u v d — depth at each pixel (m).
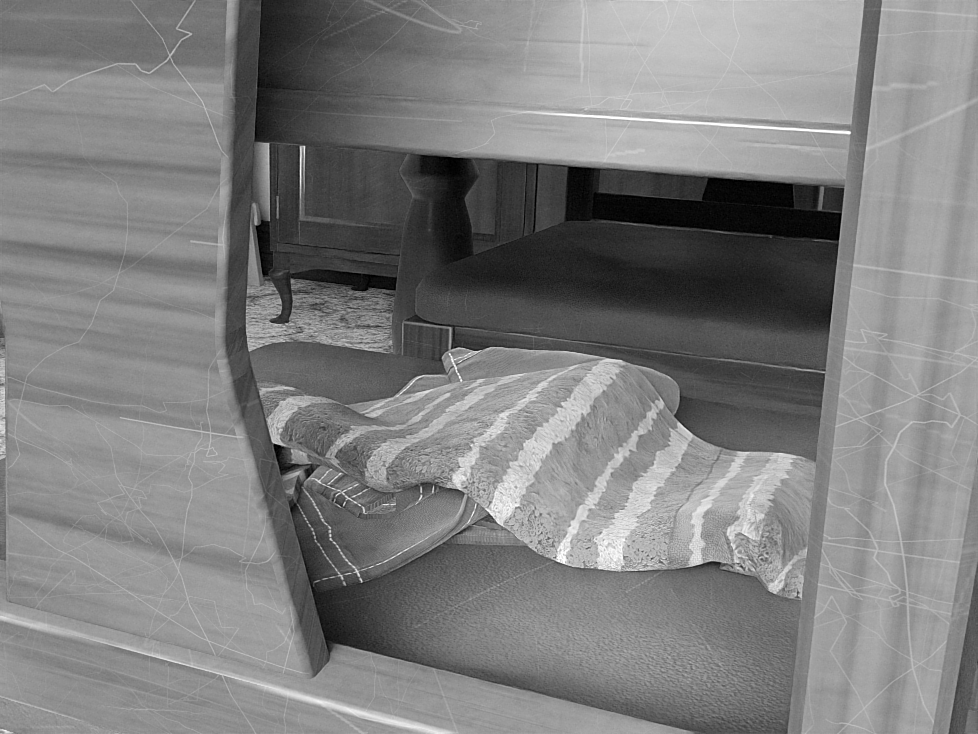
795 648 0.377
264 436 0.286
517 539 0.435
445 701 0.291
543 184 2.512
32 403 0.301
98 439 0.297
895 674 0.229
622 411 0.499
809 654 0.235
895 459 0.213
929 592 0.220
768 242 1.175
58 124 0.267
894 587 0.223
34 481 0.311
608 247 1.098
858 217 0.200
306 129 0.351
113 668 0.317
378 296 3.156
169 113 0.254
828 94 0.305
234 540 0.292
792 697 0.243
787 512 0.426
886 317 0.205
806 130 0.304
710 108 0.316
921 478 0.213
